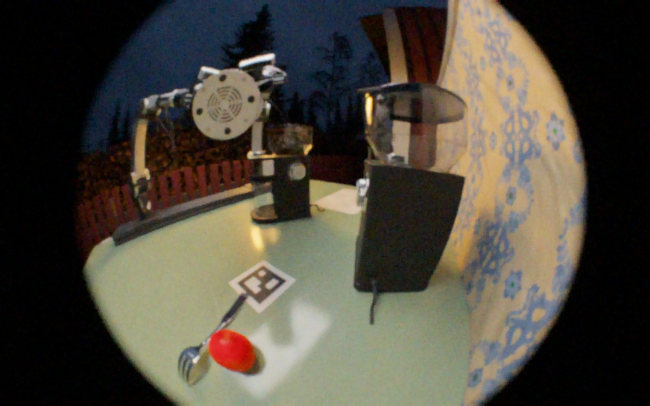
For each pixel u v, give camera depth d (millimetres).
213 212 485
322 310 180
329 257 306
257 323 142
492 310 67
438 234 164
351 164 3212
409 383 53
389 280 200
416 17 502
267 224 436
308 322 158
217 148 1397
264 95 454
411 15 506
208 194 973
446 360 63
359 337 134
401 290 201
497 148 135
